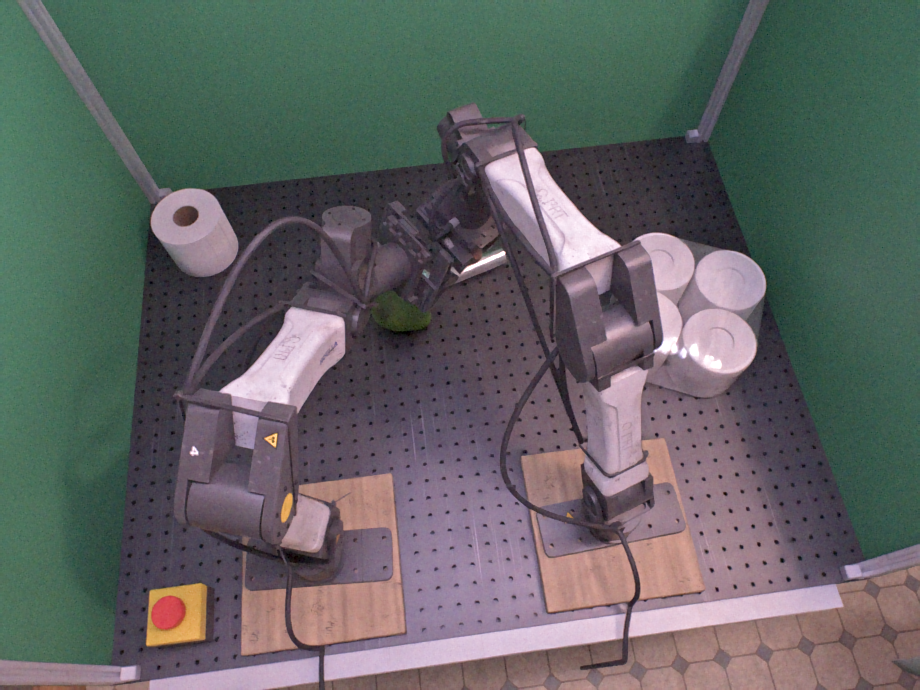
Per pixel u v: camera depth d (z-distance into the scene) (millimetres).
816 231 996
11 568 746
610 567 959
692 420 1070
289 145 1212
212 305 1174
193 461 601
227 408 591
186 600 914
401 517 1011
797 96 1002
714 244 1213
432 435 1066
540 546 973
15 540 758
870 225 876
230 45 1017
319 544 821
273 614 939
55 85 970
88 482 928
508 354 1125
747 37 1107
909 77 779
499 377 1107
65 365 906
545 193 728
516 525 1004
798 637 1669
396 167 1298
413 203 1263
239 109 1126
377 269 869
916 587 1715
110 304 1058
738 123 1188
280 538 624
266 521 596
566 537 968
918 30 757
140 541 1002
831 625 1679
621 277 679
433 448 1057
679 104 1246
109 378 1025
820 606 952
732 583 964
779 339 1130
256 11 973
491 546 991
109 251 1076
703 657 1653
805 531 994
